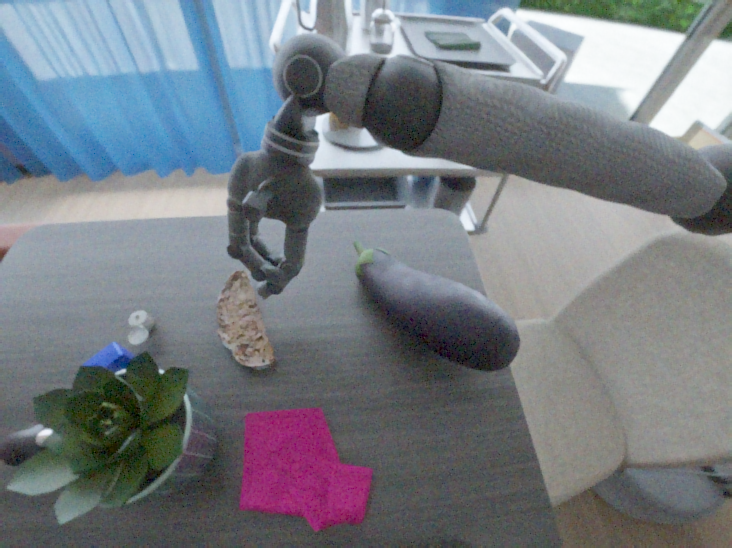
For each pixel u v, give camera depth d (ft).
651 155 0.983
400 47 3.101
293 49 0.868
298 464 1.252
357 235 2.003
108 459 0.817
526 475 1.285
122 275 1.713
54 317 1.531
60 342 1.459
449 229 2.090
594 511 3.168
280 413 1.370
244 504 1.135
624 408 2.282
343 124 3.980
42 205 5.186
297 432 1.319
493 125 0.924
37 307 1.554
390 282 1.518
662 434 1.979
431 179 5.069
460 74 0.913
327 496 1.182
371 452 1.309
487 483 1.261
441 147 0.982
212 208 5.388
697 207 1.101
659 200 1.077
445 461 1.305
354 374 1.503
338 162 3.645
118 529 1.066
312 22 2.688
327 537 1.120
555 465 2.105
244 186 1.110
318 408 1.386
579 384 2.460
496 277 4.950
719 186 1.037
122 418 0.858
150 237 1.885
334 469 1.212
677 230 1.977
